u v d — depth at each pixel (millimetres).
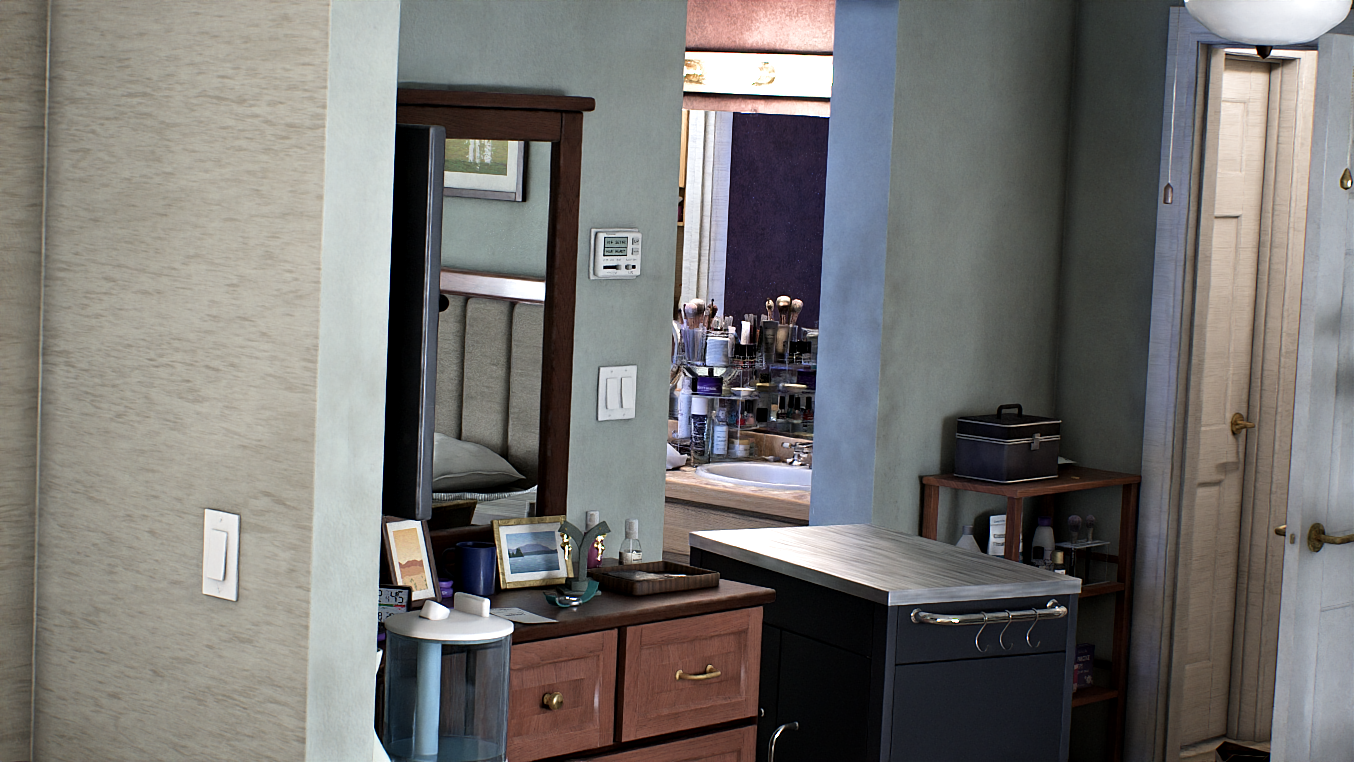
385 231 3631
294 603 3620
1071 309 7358
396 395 3762
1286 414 8302
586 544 5530
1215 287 8127
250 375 3660
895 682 5687
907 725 5715
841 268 6900
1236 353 8245
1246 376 8301
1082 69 7303
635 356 6054
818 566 5915
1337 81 5888
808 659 5909
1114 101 7241
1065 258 7364
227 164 3674
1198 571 8215
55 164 3929
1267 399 8290
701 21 8182
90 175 3875
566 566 5637
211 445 3721
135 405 3828
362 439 3637
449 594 5428
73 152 3899
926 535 6984
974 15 6976
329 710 3641
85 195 3885
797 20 7939
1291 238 8231
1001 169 7127
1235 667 8389
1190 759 8097
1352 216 5994
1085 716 7382
